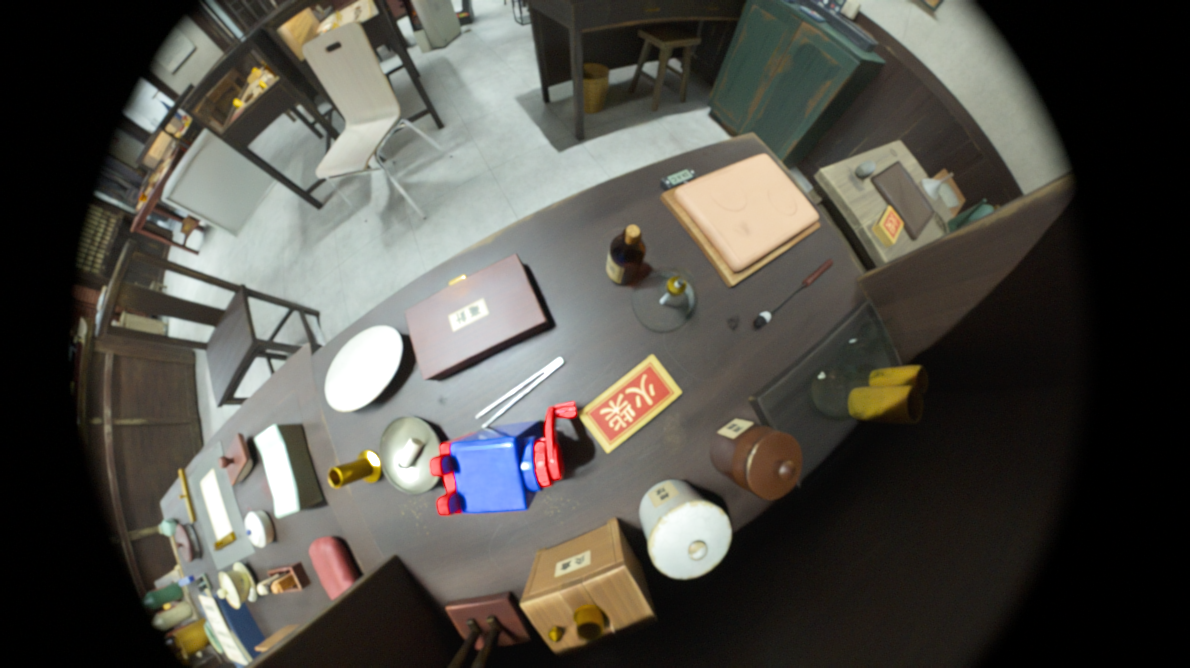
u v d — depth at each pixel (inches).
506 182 52.00
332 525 11.61
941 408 8.18
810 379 11.32
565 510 10.69
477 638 8.25
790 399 11.17
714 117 55.76
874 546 6.06
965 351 7.04
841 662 3.41
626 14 28.78
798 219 11.94
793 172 53.06
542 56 44.08
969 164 17.67
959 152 18.34
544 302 12.37
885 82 23.18
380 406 11.52
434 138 55.75
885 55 19.89
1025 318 3.76
